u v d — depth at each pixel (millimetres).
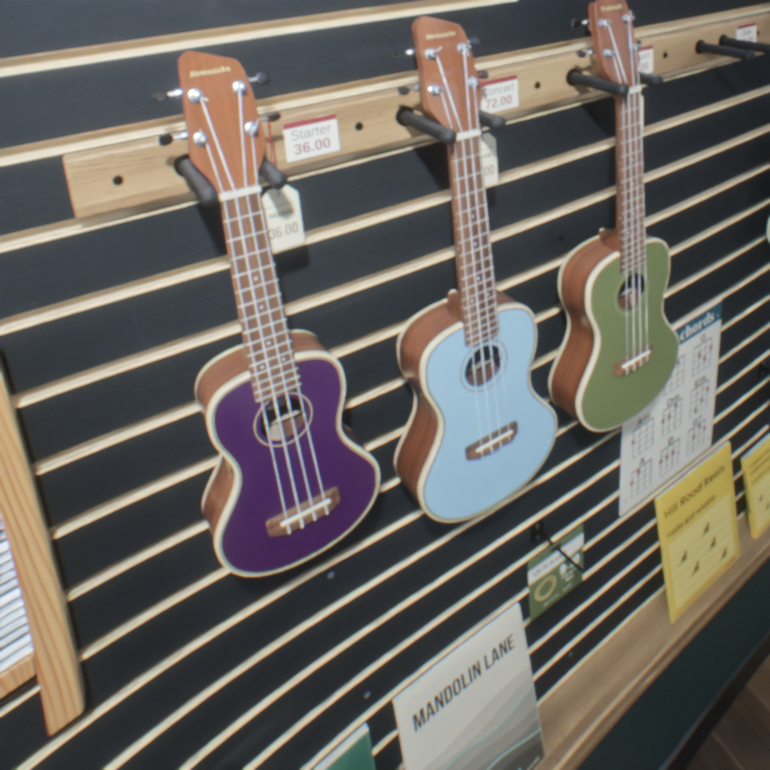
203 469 660
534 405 805
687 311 1165
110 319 587
